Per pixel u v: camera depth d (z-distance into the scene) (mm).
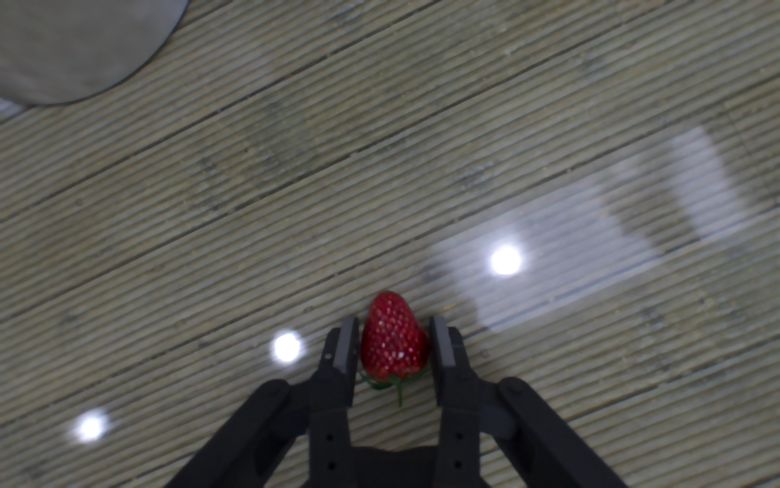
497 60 194
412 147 197
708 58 183
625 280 182
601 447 180
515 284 188
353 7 204
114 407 209
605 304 183
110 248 214
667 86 184
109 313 212
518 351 186
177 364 206
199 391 204
